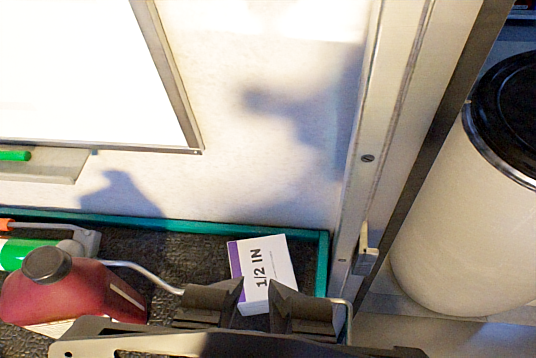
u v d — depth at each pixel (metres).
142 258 0.633
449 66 0.326
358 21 0.303
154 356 0.548
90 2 0.303
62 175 0.453
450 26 0.294
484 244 0.917
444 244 1.035
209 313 0.196
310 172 0.494
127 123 0.432
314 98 0.380
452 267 1.081
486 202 0.837
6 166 0.465
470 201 0.870
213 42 0.335
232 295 0.230
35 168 0.461
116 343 0.160
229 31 0.323
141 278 0.614
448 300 1.251
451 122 0.373
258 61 0.348
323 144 0.442
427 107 0.369
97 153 0.507
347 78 0.354
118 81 0.376
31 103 0.419
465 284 1.111
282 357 0.162
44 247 0.392
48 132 0.463
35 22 0.325
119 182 0.569
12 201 0.668
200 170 0.517
